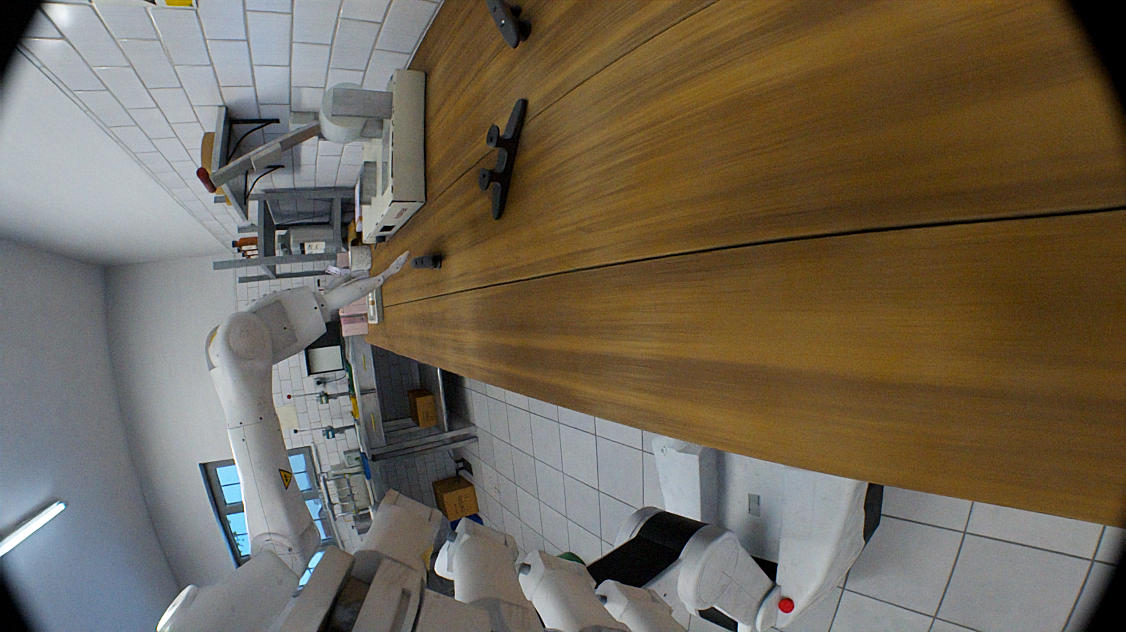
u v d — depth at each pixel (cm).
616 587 8.2
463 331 59.0
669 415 27.8
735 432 23.2
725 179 21.8
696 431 25.8
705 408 25.1
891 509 73.8
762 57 17.8
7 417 79.7
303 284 281.2
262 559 5.1
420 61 70.7
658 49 23.8
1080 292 7.3
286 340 47.6
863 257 15.7
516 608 5.2
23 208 69.8
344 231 177.8
